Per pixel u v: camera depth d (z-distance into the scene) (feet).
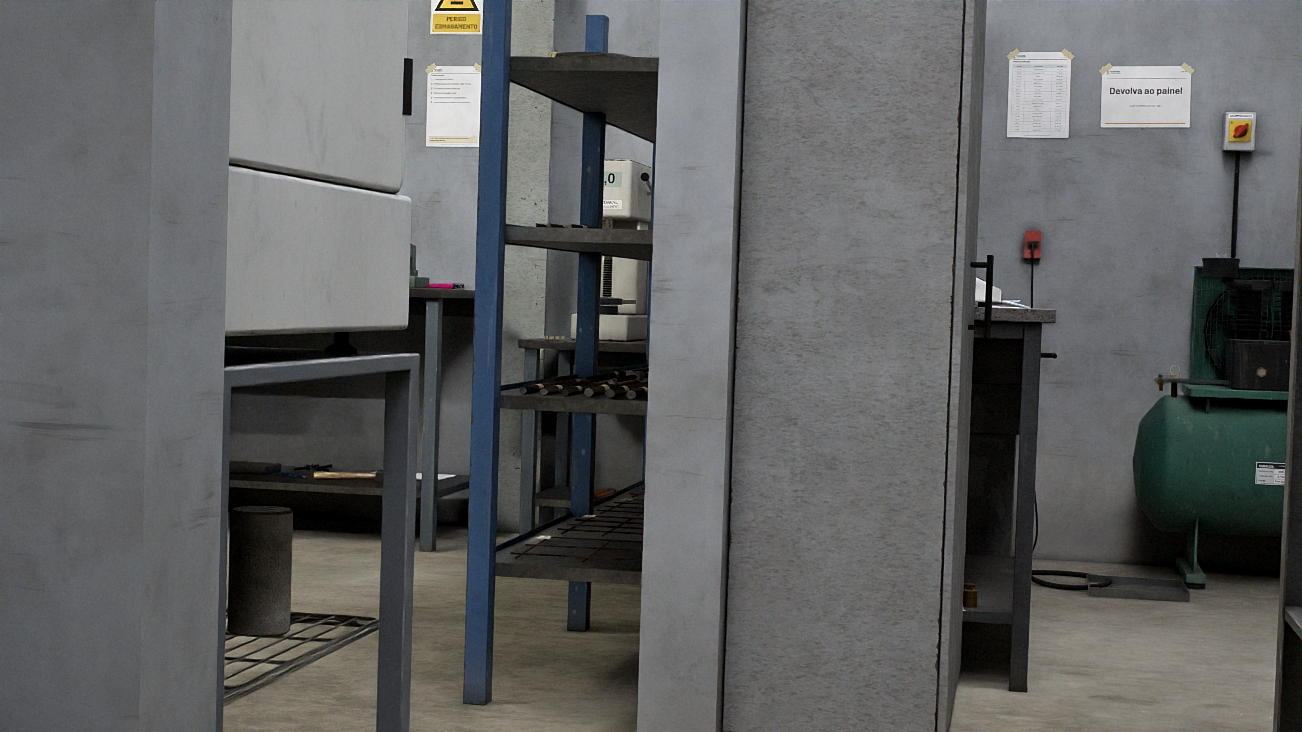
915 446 11.493
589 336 16.069
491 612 13.237
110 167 5.335
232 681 13.704
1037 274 21.643
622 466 22.692
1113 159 21.432
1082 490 21.624
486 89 13.024
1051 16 21.516
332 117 6.936
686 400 11.566
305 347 23.447
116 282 5.344
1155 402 21.429
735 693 11.767
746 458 11.703
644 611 11.663
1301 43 20.987
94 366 5.366
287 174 6.594
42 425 5.404
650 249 14.517
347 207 7.125
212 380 5.769
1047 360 21.653
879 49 11.456
